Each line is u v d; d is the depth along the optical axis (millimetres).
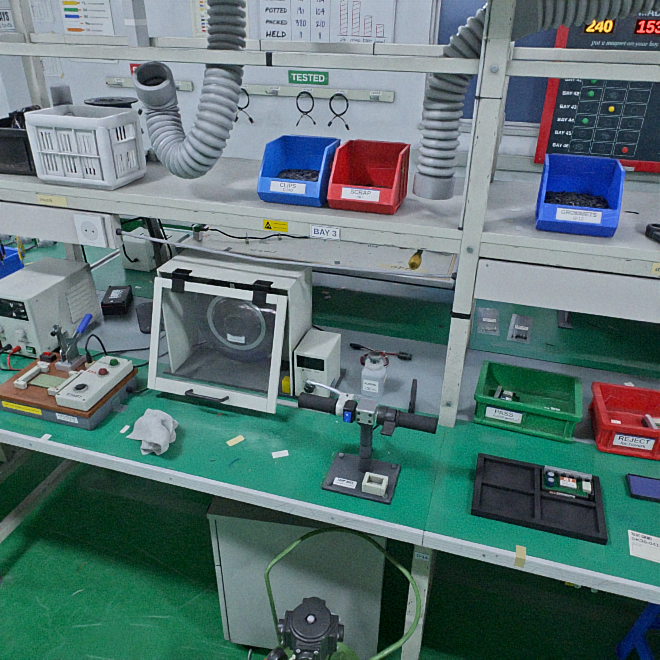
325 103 3900
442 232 1221
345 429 1433
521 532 1158
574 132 3456
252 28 3813
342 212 1302
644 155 3405
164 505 2263
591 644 1788
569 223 1165
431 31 3535
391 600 1913
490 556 1125
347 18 3606
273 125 4077
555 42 3262
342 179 1368
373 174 1410
